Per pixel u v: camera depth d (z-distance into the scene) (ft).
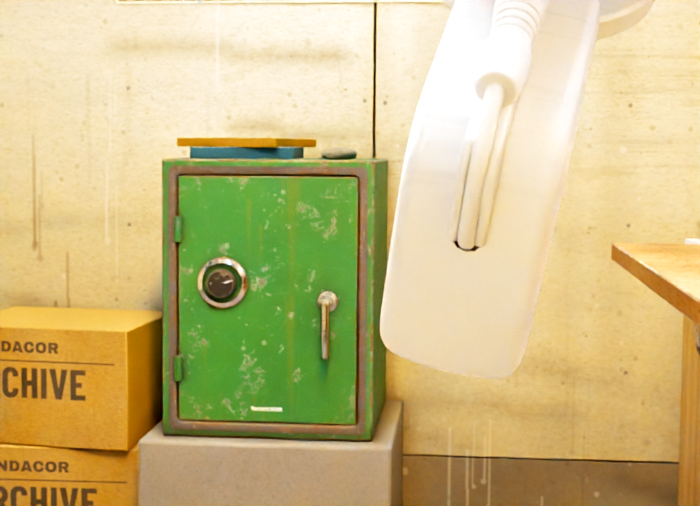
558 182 0.870
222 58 9.166
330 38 9.070
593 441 9.088
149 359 8.637
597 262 8.987
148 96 9.246
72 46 9.278
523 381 9.110
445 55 0.921
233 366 7.920
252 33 9.128
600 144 8.921
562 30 0.949
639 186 8.914
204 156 7.997
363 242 7.762
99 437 8.279
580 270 9.004
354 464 7.740
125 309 9.388
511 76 0.821
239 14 9.127
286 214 7.810
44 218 9.402
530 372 9.099
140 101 9.255
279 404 7.907
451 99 0.885
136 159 9.292
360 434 7.857
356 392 7.853
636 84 8.862
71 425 8.311
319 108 9.117
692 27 8.791
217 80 9.182
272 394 7.907
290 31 9.097
